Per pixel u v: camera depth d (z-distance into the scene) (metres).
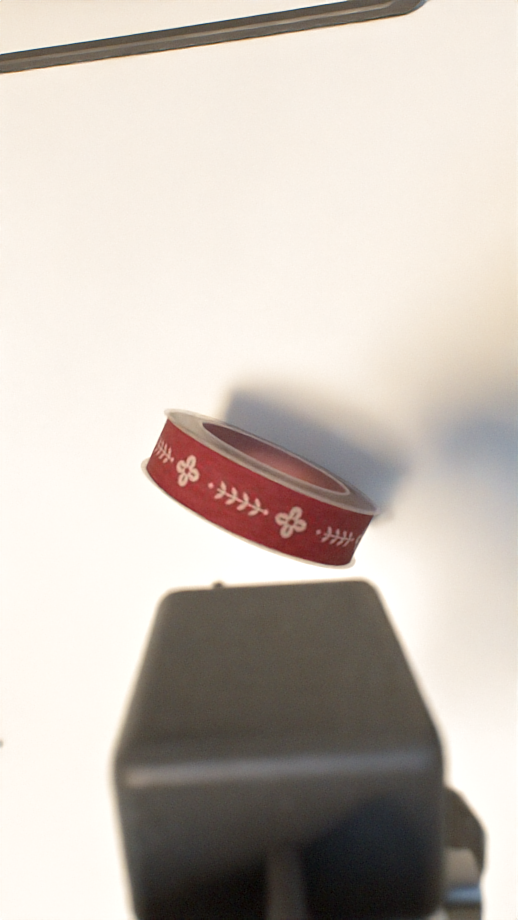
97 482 0.357
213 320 0.332
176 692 0.064
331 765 0.055
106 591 0.358
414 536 0.306
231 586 0.087
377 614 0.077
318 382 0.317
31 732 0.377
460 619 0.301
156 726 0.059
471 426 0.296
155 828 0.056
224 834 0.057
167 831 0.056
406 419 0.305
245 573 0.333
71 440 0.361
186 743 0.057
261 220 0.323
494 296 0.291
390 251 0.304
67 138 0.354
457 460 0.299
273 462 0.308
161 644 0.073
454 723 0.304
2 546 0.378
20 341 0.368
